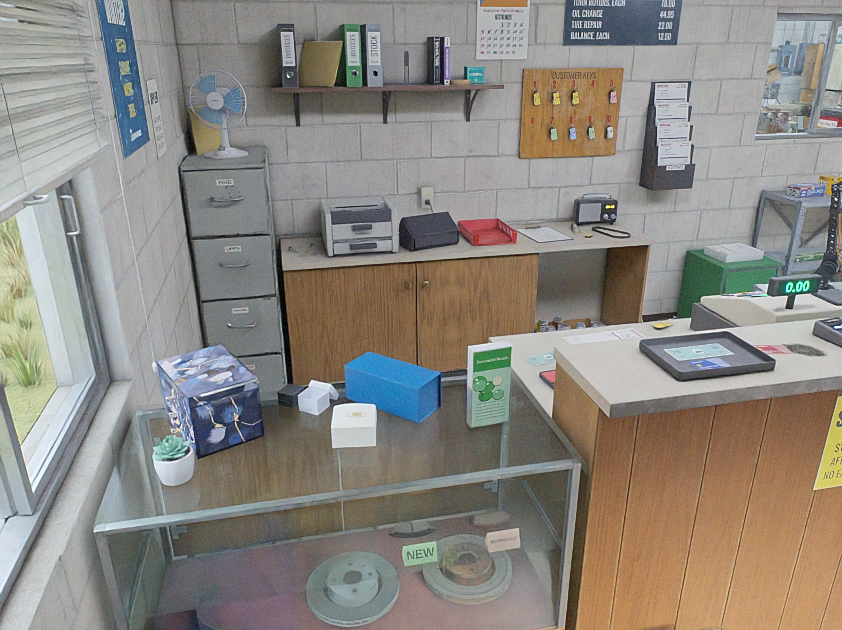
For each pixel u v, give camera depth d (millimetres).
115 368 1802
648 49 3839
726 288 4083
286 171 3645
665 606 1763
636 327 2330
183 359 1629
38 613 1068
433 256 3462
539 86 3762
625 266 4040
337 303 3462
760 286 3180
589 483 1556
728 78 4017
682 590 1755
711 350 1653
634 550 1659
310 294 3411
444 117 3726
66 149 1303
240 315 3246
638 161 4088
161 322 2284
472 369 1568
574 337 2248
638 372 1553
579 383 1562
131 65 2147
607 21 3719
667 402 1447
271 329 3308
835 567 1862
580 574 1656
